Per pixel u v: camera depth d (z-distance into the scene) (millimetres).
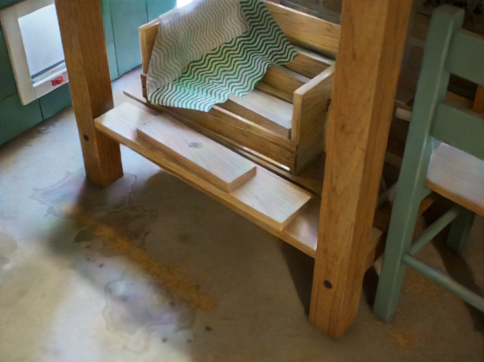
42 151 1515
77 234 1301
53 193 1398
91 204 1371
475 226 1321
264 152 1180
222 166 1129
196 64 1352
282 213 1068
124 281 1204
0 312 1149
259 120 1243
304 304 1162
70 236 1296
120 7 1661
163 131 1211
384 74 799
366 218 962
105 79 1283
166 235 1299
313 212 1097
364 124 833
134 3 1697
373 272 1223
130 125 1265
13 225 1321
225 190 1109
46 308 1155
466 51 798
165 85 1269
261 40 1420
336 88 836
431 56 827
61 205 1368
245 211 1098
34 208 1361
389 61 794
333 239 979
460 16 794
